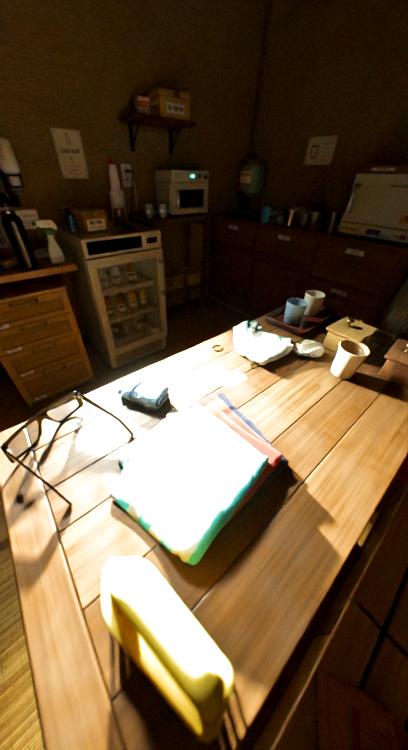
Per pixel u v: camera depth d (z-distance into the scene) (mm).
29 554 311
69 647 251
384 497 1076
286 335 749
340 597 673
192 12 1391
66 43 1158
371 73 1376
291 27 1566
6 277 1042
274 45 1670
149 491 358
